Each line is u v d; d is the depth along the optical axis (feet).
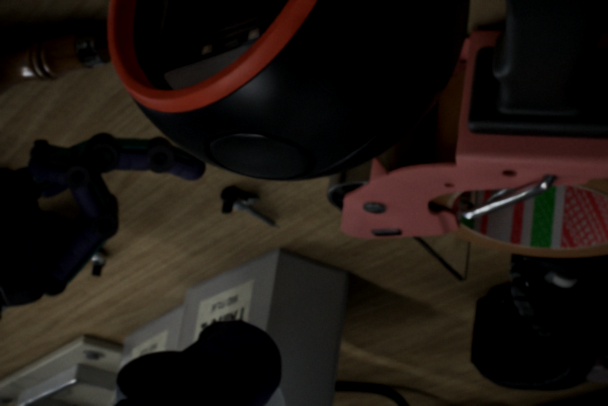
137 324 3.415
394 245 2.696
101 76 2.203
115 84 2.222
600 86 1.784
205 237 2.798
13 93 2.305
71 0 1.994
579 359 2.471
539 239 2.113
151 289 3.150
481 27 1.906
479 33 1.886
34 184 1.841
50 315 3.446
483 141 1.821
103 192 1.853
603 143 1.782
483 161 1.818
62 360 3.720
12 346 3.760
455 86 1.983
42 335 3.621
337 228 2.656
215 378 0.558
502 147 1.811
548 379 2.625
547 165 1.799
